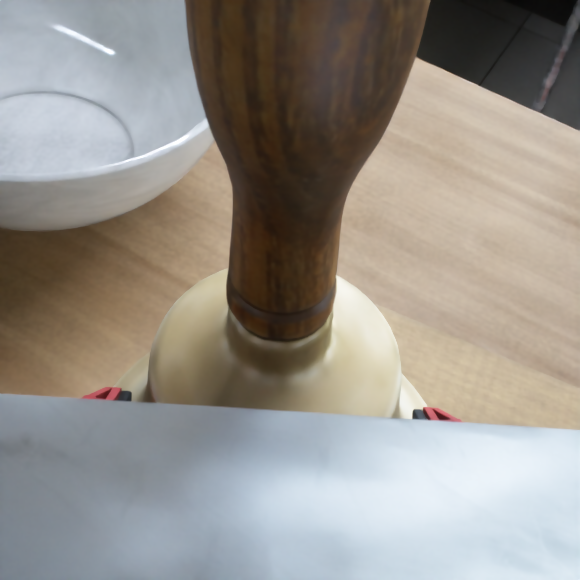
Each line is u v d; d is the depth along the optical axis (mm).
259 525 69
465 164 401
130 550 63
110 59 377
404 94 425
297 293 126
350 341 151
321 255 122
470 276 360
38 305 322
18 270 330
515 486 80
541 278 365
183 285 337
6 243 337
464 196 388
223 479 77
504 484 80
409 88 428
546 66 2064
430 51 2038
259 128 95
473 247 370
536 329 348
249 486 76
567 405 323
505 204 389
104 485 74
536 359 339
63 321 319
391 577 62
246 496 74
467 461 85
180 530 67
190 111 352
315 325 135
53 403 93
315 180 103
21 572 60
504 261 368
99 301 327
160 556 63
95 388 305
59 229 306
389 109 98
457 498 76
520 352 340
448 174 395
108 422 89
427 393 318
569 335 349
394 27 87
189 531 67
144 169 282
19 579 59
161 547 64
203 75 95
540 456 88
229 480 77
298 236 116
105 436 85
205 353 148
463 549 67
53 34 376
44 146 360
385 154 397
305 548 65
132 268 338
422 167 396
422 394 317
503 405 319
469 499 76
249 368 143
